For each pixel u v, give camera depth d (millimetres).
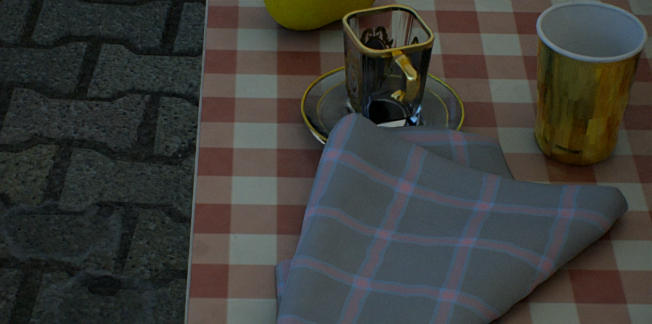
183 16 2740
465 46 1310
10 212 2312
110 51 2647
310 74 1270
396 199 1130
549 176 1177
